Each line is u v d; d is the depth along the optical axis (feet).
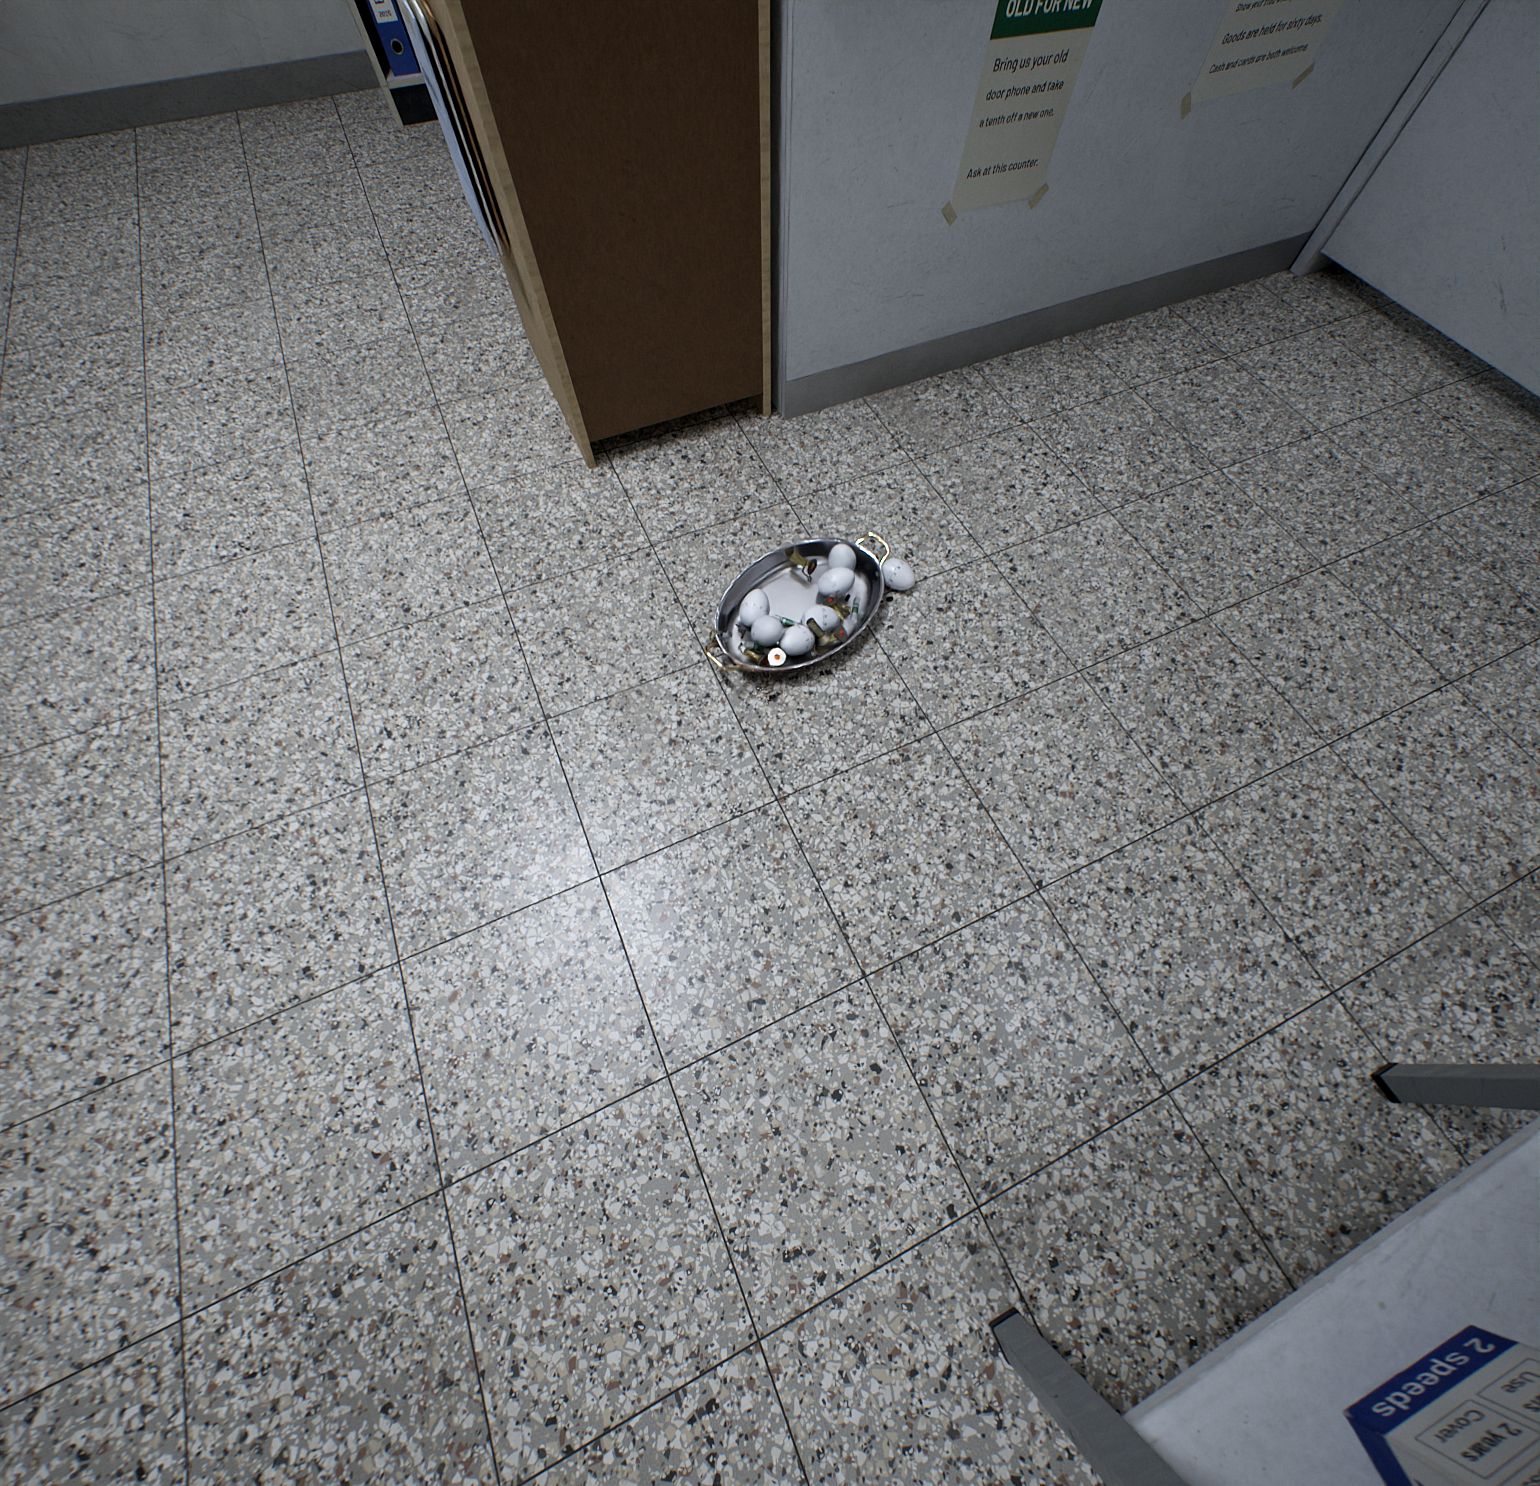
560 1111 2.762
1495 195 4.506
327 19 6.678
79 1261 2.516
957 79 3.420
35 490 4.367
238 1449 2.285
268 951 3.044
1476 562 4.219
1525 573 4.182
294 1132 2.717
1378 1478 1.725
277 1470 2.262
